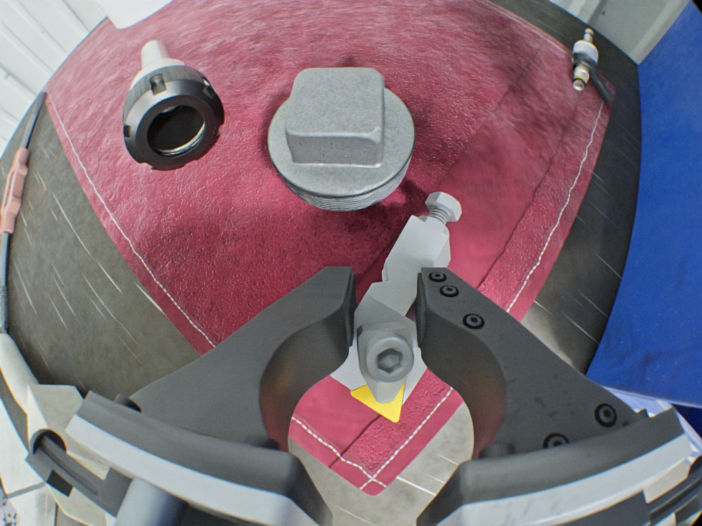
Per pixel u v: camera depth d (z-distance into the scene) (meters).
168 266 0.129
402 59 0.144
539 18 0.154
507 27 0.148
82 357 0.125
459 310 0.070
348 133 0.089
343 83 0.093
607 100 0.127
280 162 0.109
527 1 0.159
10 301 0.139
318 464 0.110
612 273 0.115
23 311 0.135
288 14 0.160
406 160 0.106
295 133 0.091
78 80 0.178
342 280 0.086
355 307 0.095
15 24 0.198
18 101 0.353
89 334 0.128
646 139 0.120
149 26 0.179
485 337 0.060
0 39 0.183
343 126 0.090
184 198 0.135
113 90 0.163
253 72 0.149
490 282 0.118
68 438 0.081
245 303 0.123
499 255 0.120
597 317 0.112
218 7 0.172
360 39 0.149
